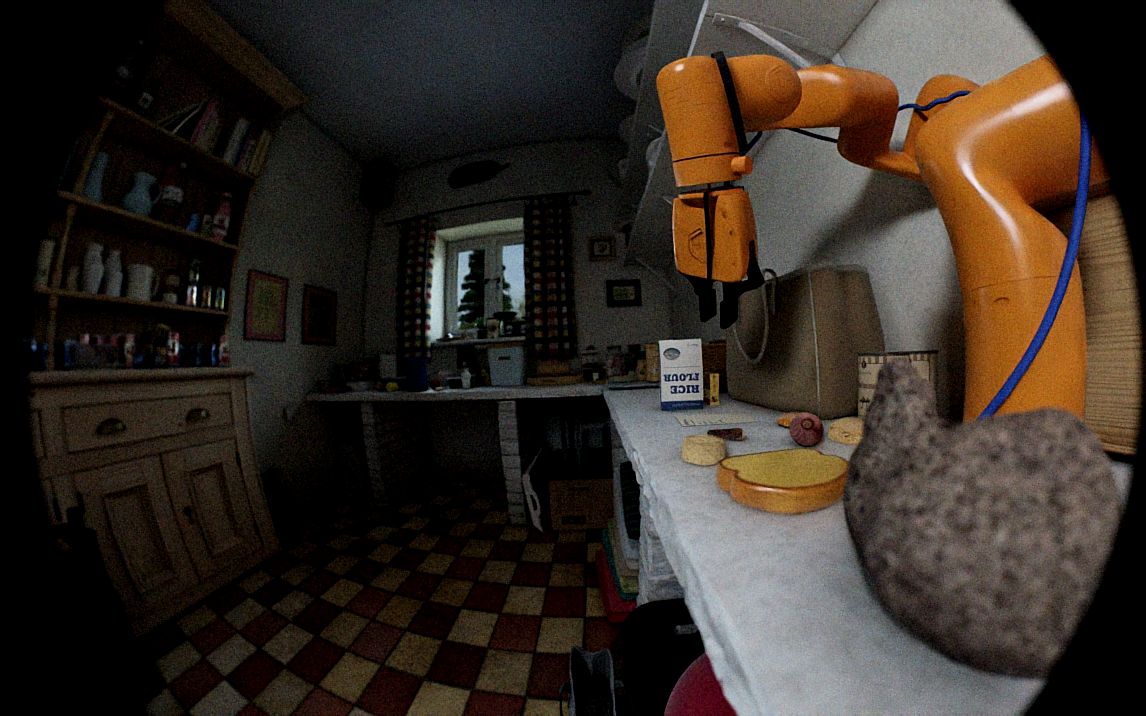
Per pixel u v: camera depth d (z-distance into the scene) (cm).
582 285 193.1
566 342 181.9
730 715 15.3
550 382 146.1
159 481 31.7
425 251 184.7
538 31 93.4
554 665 55.9
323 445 147.6
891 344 36.5
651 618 36.2
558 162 191.6
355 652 46.7
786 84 15.4
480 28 85.8
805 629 6.7
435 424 197.1
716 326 121.3
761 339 51.3
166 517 30.8
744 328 57.6
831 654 5.1
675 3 43.0
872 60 20.6
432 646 57.4
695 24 49.3
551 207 178.1
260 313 101.9
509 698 44.1
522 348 159.4
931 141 8.3
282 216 107.5
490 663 54.9
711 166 21.9
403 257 183.2
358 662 43.6
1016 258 5.1
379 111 124.1
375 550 100.9
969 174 6.5
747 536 14.0
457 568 98.7
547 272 179.6
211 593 37.2
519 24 87.4
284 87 63.4
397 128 145.1
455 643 60.4
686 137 21.2
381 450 142.1
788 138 53.0
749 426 39.3
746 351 57.4
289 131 92.7
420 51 90.5
